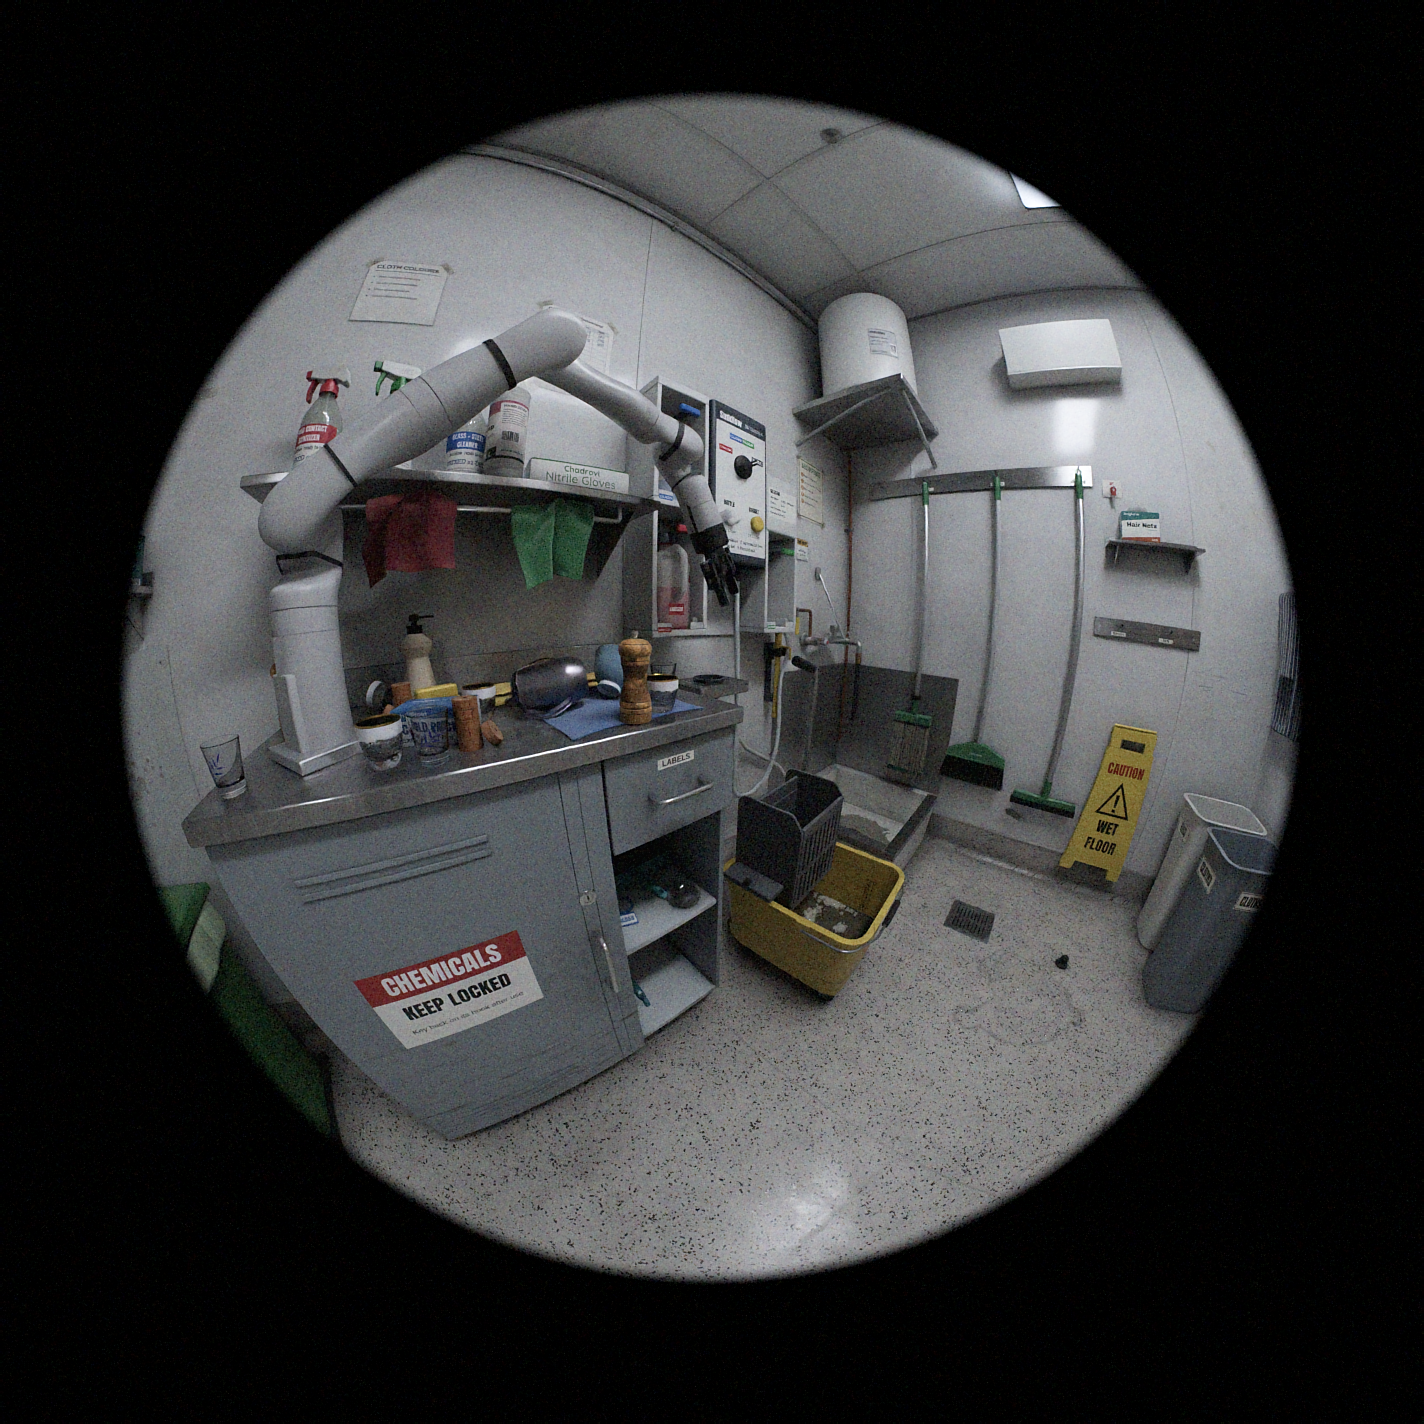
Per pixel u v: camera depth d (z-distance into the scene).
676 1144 0.431
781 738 1.547
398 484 0.400
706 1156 0.405
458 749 0.385
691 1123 0.484
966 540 1.285
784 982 0.888
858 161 0.388
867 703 1.766
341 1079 0.321
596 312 0.692
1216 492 0.441
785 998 0.831
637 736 0.483
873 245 0.765
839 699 1.867
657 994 0.754
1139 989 0.463
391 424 0.269
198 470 0.203
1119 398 0.637
